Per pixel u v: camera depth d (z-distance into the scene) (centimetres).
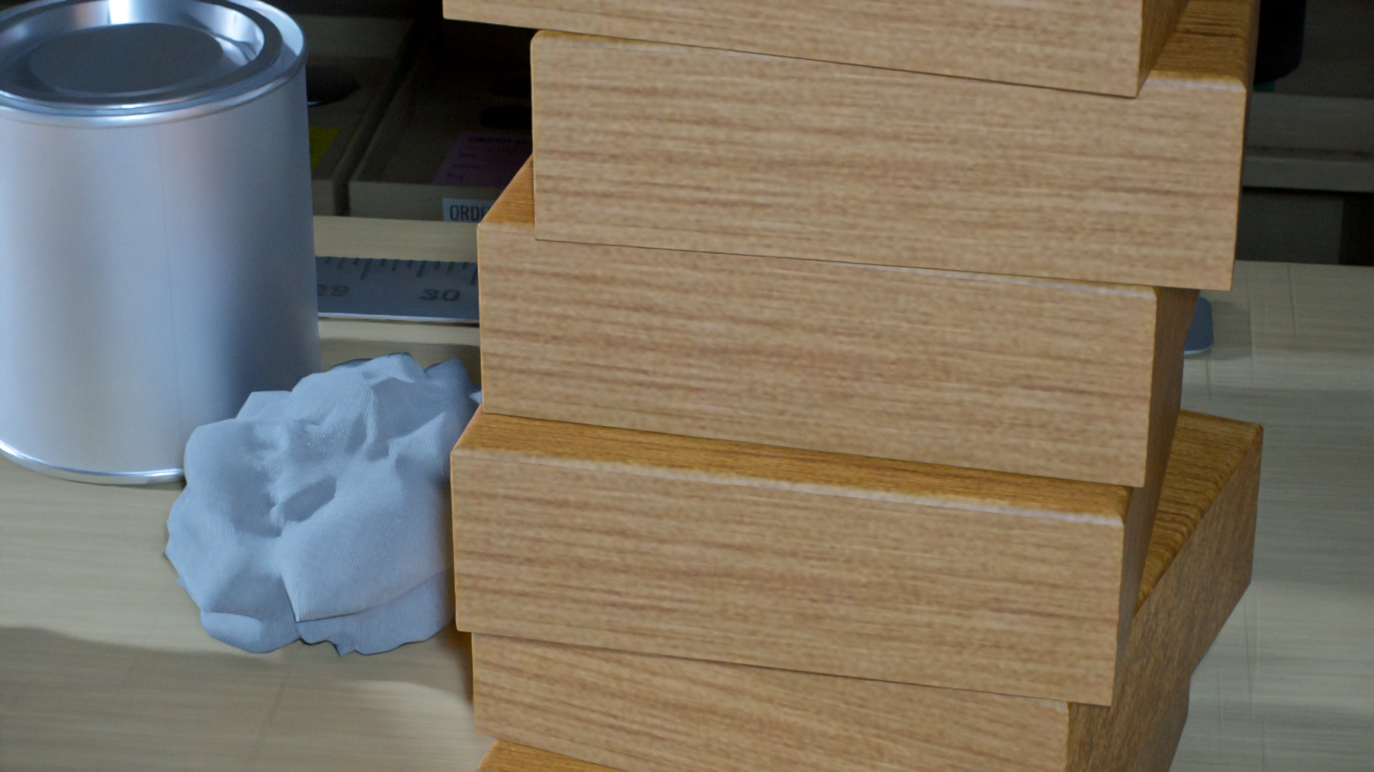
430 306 77.5
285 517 63.6
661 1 48.1
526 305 51.3
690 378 51.1
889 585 50.7
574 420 52.0
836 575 50.8
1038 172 48.3
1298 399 73.7
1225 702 62.9
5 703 63.0
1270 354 75.7
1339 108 190.2
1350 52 203.6
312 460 64.6
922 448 50.7
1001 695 51.3
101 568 67.4
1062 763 51.4
